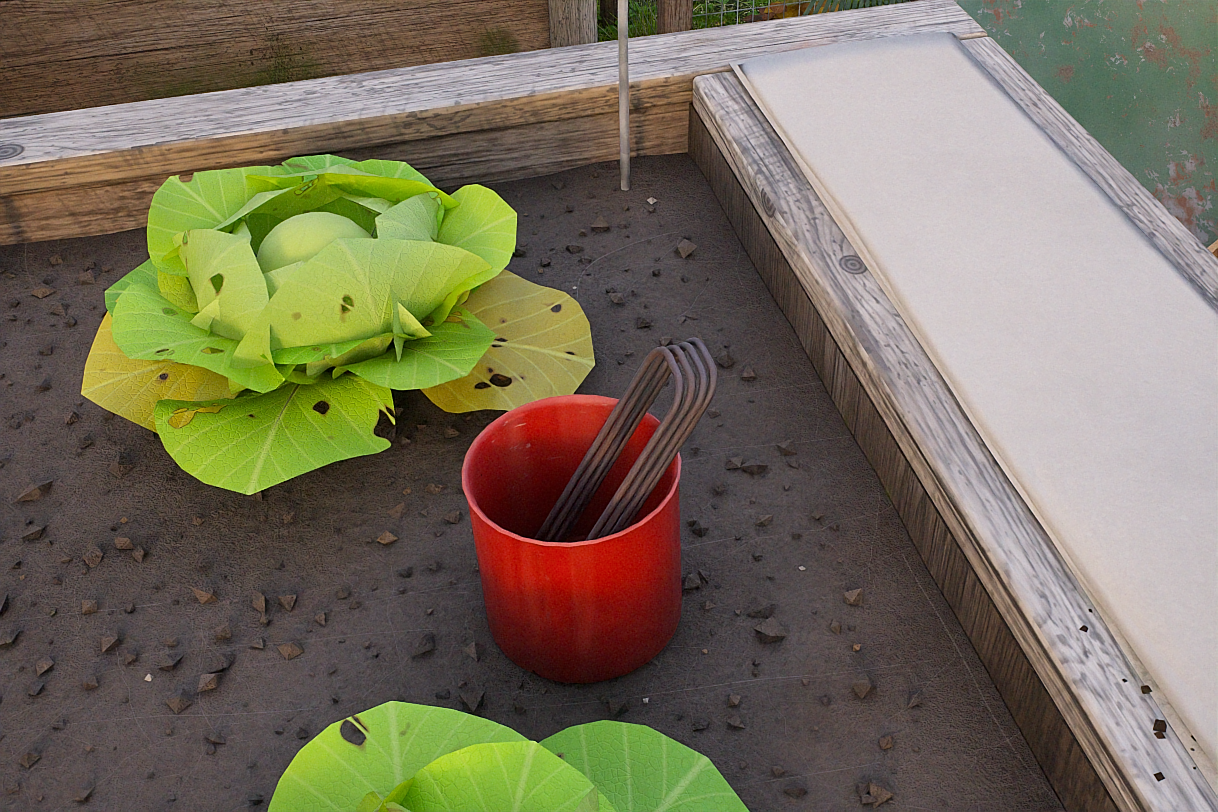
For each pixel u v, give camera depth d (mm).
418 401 718
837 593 608
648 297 780
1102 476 574
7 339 764
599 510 622
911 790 532
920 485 614
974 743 548
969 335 651
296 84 864
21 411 719
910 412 617
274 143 827
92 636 597
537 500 612
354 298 644
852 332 665
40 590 620
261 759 548
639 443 582
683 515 646
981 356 639
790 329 751
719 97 841
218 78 1988
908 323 666
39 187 809
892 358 646
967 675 573
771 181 767
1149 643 510
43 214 827
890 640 588
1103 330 651
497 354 705
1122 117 1344
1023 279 683
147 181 830
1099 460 582
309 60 2004
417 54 2038
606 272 802
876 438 658
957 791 532
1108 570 537
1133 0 1362
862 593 609
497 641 587
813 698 565
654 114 885
